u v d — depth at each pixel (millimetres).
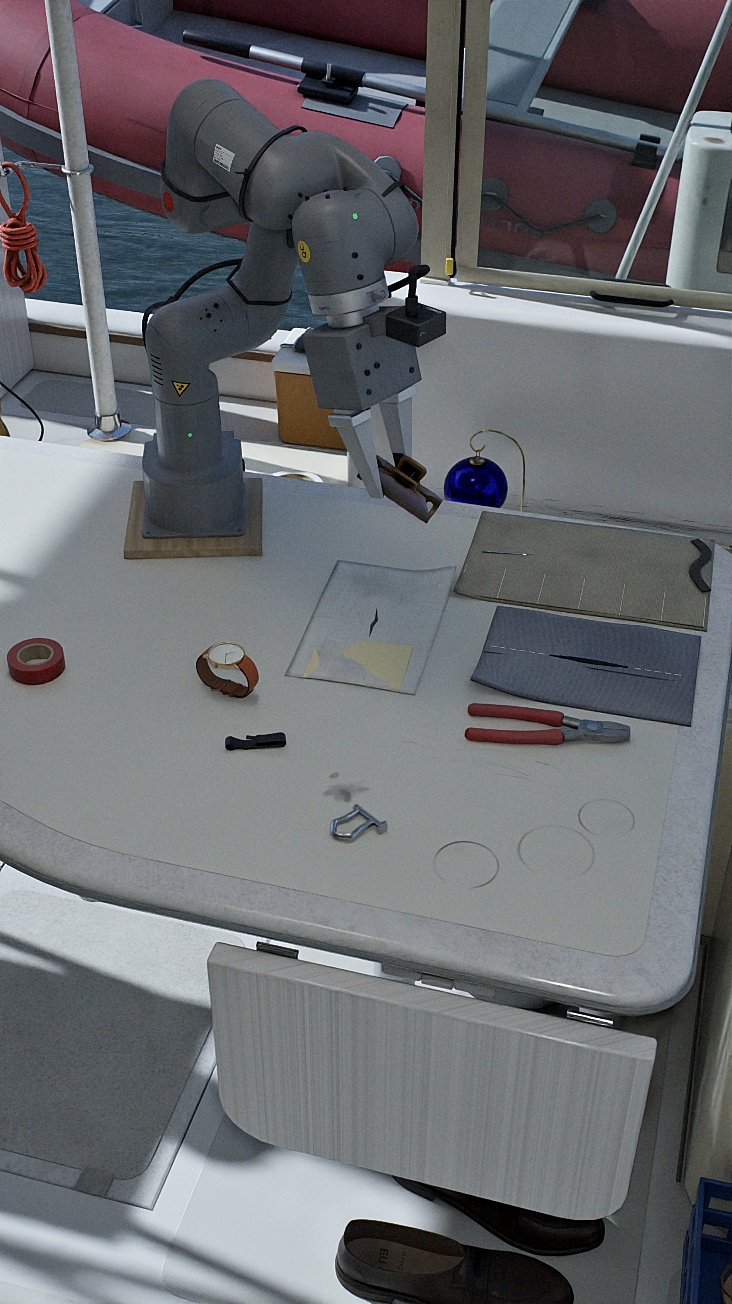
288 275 1670
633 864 1367
